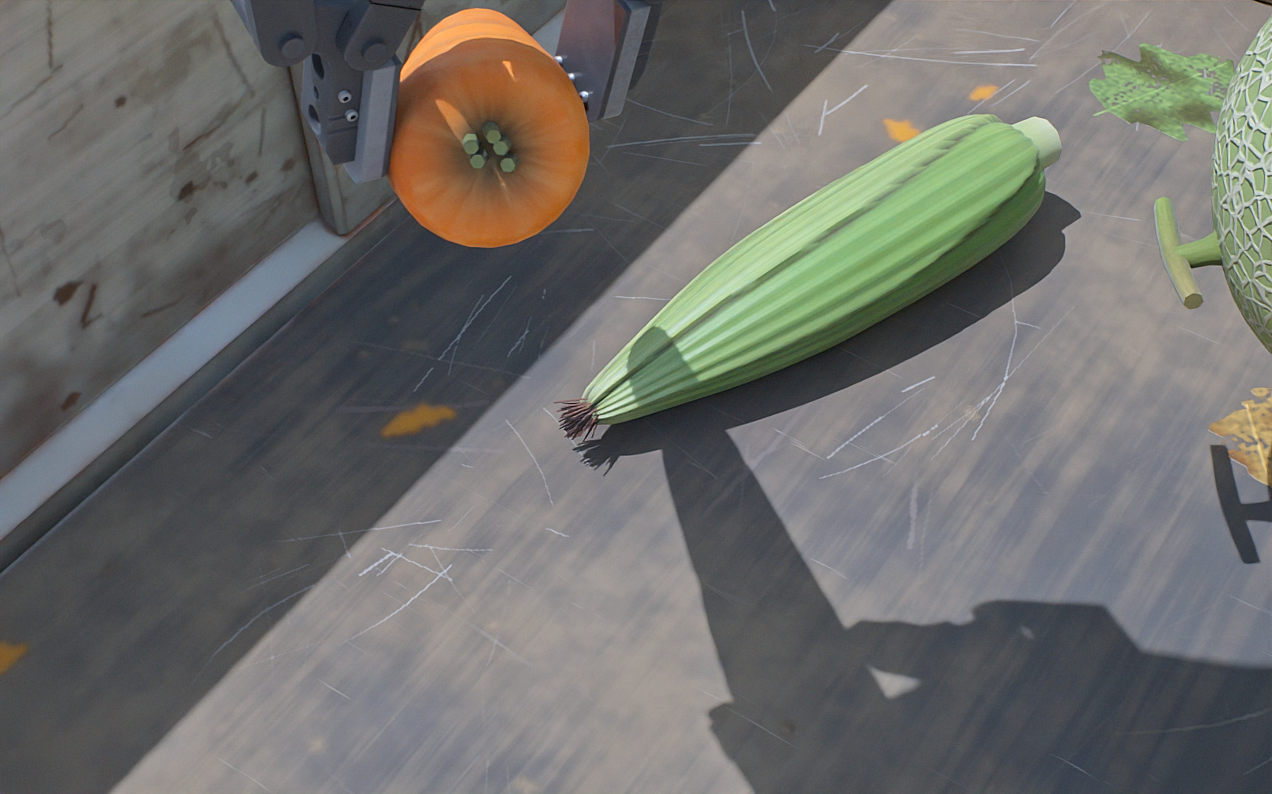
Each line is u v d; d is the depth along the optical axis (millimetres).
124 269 605
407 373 650
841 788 526
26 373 586
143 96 576
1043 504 599
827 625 567
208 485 614
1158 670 552
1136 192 710
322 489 612
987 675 552
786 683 552
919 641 562
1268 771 527
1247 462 609
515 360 653
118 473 619
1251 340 651
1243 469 608
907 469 612
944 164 641
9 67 522
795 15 800
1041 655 557
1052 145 672
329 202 678
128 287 611
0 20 511
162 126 590
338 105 352
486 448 623
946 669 554
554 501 606
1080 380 639
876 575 580
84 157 565
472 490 610
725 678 554
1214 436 619
